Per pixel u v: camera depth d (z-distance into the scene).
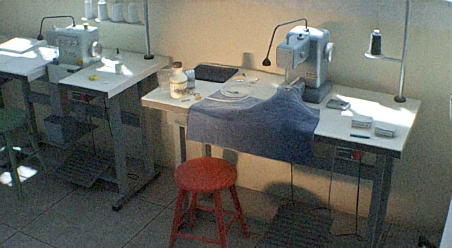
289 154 2.263
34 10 3.520
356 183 2.880
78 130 3.270
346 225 2.871
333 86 2.630
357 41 2.574
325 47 2.408
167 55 3.141
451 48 2.355
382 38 2.506
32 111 3.634
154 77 3.249
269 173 3.127
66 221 2.944
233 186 2.623
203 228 2.886
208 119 2.387
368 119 2.209
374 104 2.428
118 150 2.943
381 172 2.250
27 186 3.275
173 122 2.518
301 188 3.062
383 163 2.231
